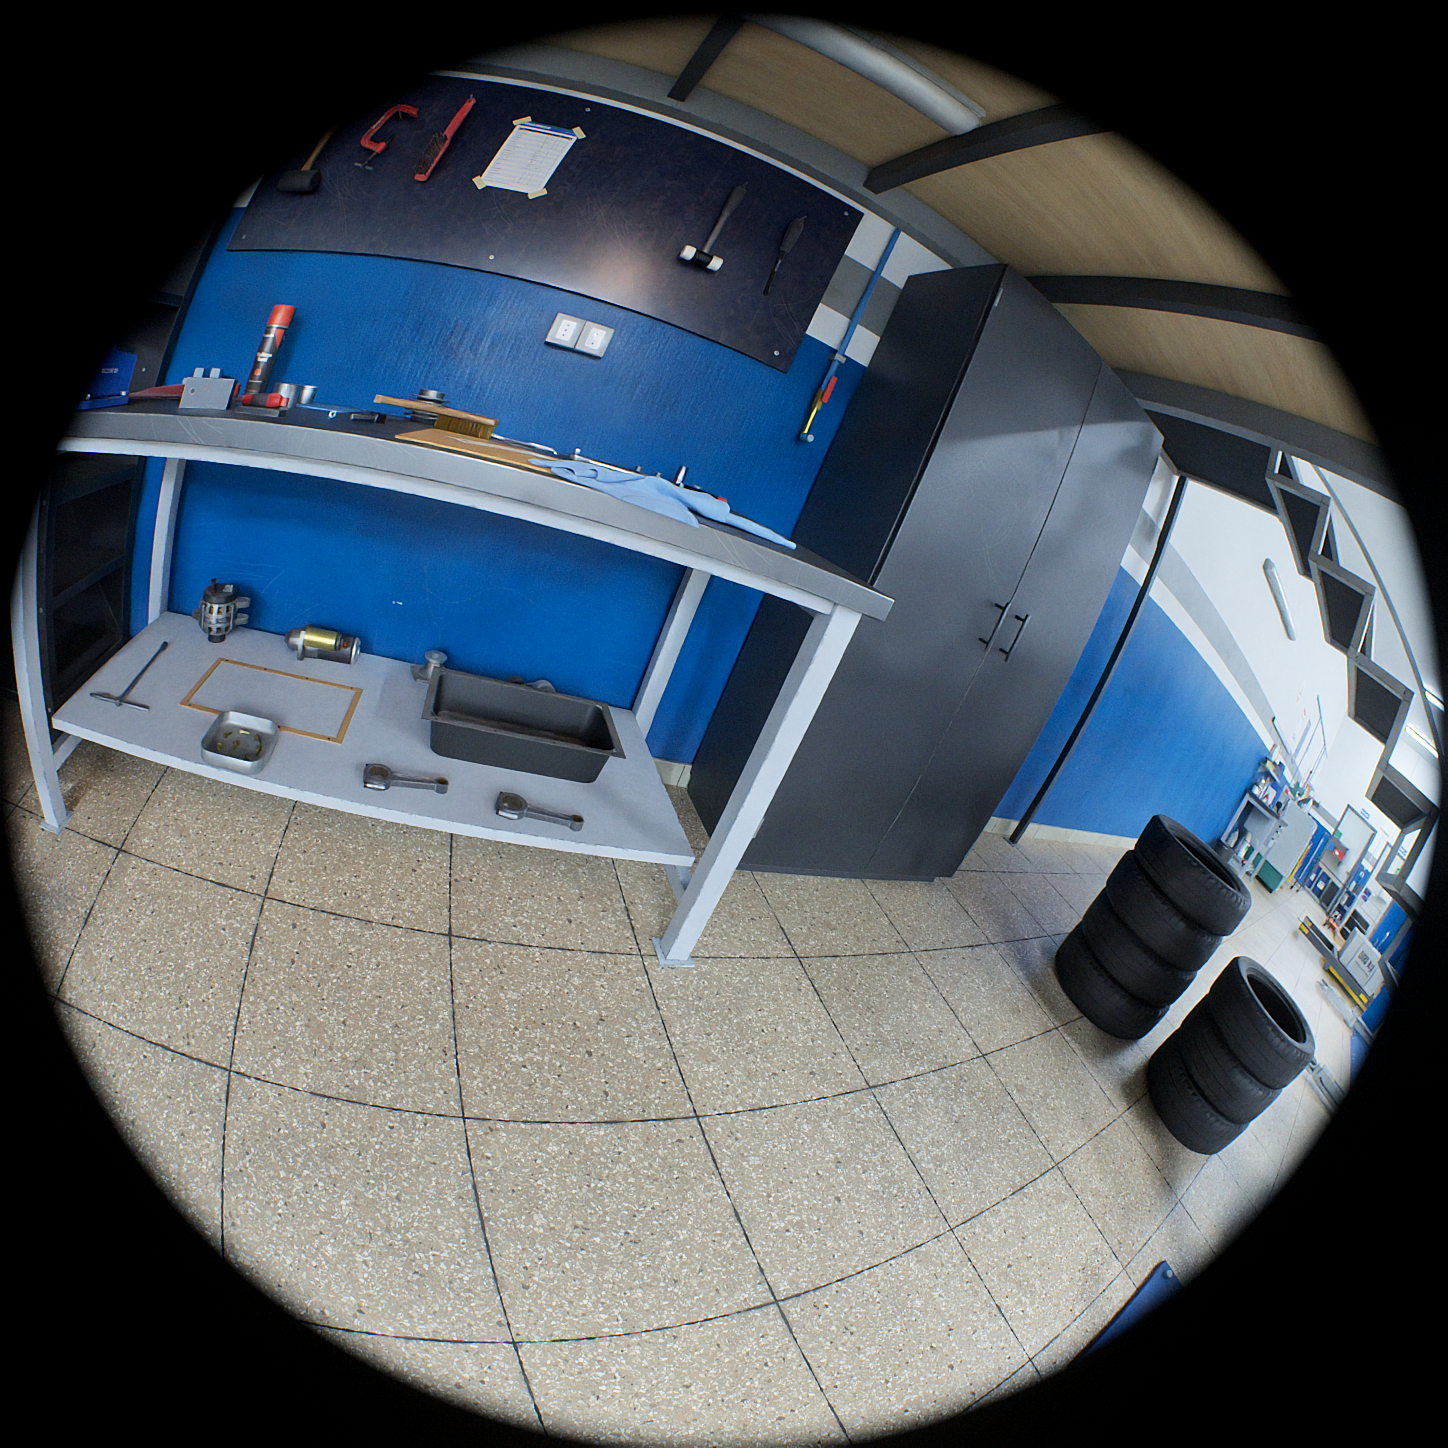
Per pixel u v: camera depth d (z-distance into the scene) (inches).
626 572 60.41
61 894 18.99
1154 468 52.64
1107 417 47.34
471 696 49.97
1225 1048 39.44
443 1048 31.63
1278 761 186.94
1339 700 229.19
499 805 40.95
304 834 40.97
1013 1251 26.94
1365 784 235.89
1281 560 107.12
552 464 28.95
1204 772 139.72
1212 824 169.43
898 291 51.22
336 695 44.23
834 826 62.55
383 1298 14.02
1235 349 32.00
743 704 65.74
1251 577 102.83
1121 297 36.39
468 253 36.94
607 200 37.84
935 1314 21.54
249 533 43.21
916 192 40.87
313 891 36.77
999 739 64.87
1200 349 37.52
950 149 27.64
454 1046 32.20
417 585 53.53
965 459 45.77
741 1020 44.93
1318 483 100.78
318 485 44.31
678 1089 36.55
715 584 64.17
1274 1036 33.45
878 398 52.43
